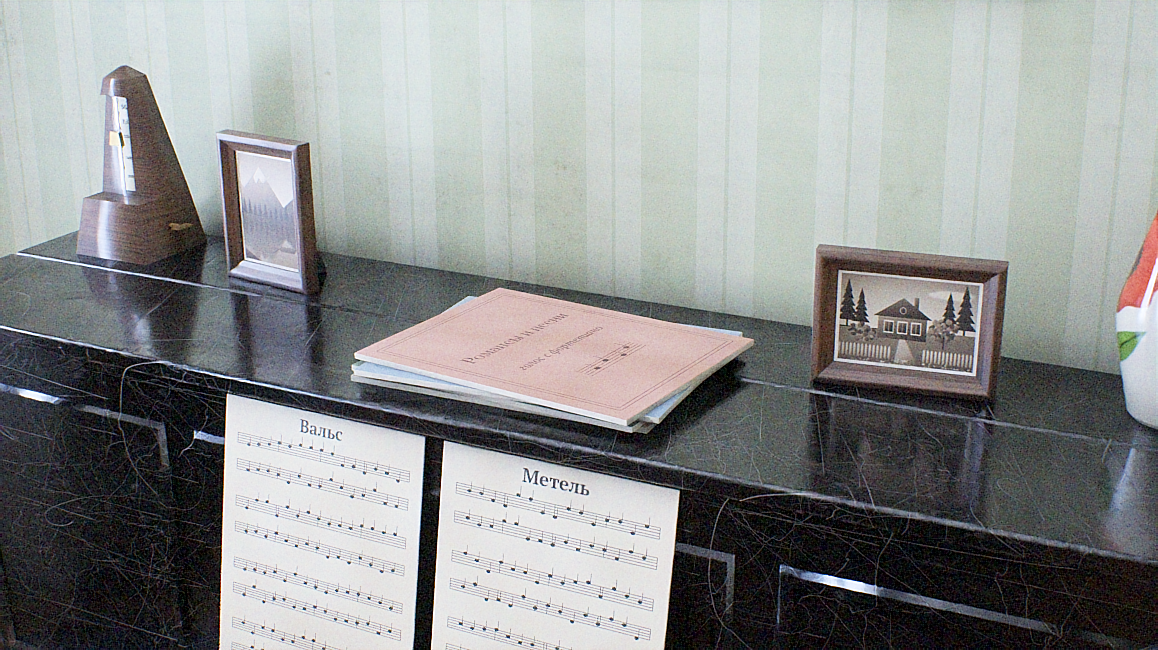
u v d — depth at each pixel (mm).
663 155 1594
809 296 1567
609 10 1571
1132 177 1375
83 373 1565
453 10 1658
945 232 1477
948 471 1219
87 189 2009
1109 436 1279
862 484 1200
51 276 1740
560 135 1645
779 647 1257
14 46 1992
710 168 1574
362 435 1402
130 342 1526
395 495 1393
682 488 1241
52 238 2071
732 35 1516
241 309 1620
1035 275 1447
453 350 1428
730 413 1339
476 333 1471
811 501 1187
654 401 1305
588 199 1653
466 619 1374
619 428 1291
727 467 1233
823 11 1464
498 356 1412
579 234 1672
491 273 1743
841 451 1260
